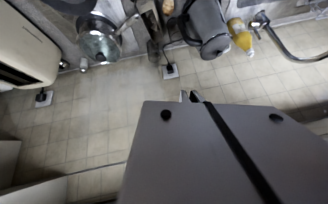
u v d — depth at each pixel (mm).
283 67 539
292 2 518
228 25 535
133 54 614
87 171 445
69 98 566
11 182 453
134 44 550
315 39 580
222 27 360
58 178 411
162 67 578
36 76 387
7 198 285
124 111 521
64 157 471
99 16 404
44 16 382
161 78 567
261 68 546
